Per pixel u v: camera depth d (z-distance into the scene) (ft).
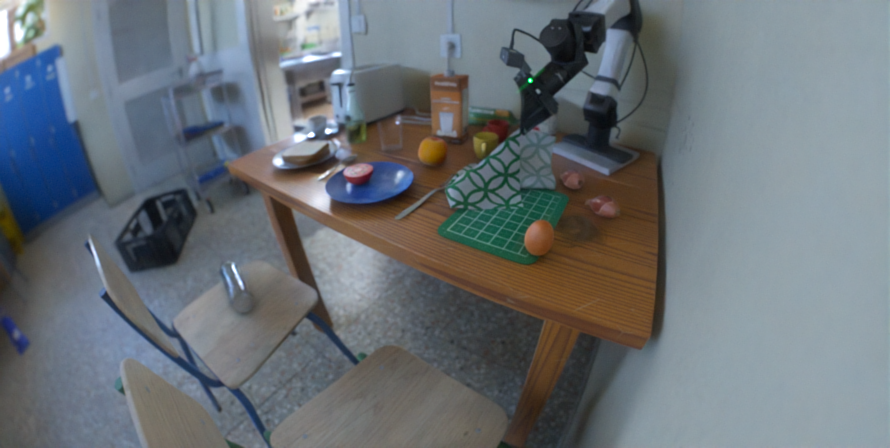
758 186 0.594
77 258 4.352
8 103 2.978
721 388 0.460
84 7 4.048
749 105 0.709
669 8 2.183
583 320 1.227
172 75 7.547
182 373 2.871
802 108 0.393
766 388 0.303
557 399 2.976
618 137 2.991
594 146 2.582
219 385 1.674
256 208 6.633
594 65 2.821
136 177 7.193
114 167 6.441
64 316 2.859
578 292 1.331
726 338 0.544
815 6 0.288
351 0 3.967
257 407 2.740
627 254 1.530
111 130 6.123
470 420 1.633
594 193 2.104
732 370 0.451
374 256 5.273
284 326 2.230
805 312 0.281
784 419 0.215
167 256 4.634
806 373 0.219
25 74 3.391
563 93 3.118
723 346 0.542
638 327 1.119
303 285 2.655
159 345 1.147
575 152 2.616
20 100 3.445
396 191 2.080
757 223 0.563
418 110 4.033
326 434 1.498
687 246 1.173
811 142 0.357
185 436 0.686
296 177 2.411
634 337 1.119
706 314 0.728
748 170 0.677
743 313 0.506
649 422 0.775
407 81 4.091
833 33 0.247
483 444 1.486
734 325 0.529
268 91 6.253
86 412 1.682
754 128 0.661
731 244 0.701
